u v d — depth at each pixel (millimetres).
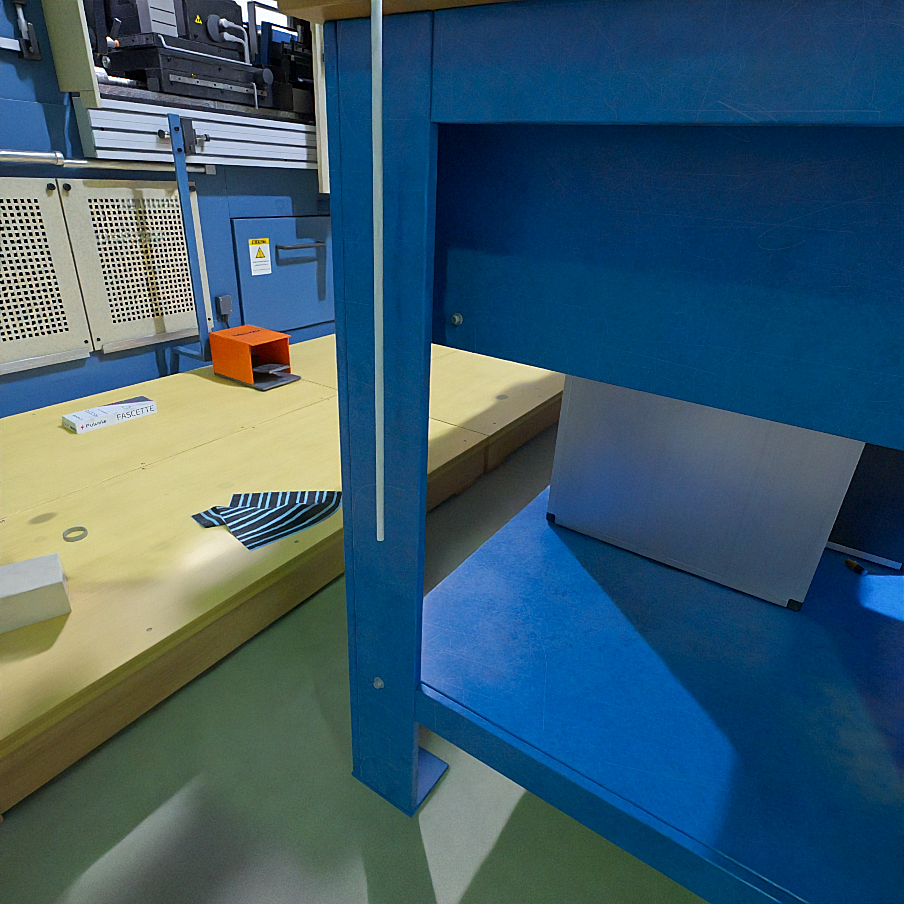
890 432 391
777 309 403
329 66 436
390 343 494
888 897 478
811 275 385
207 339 1796
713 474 792
